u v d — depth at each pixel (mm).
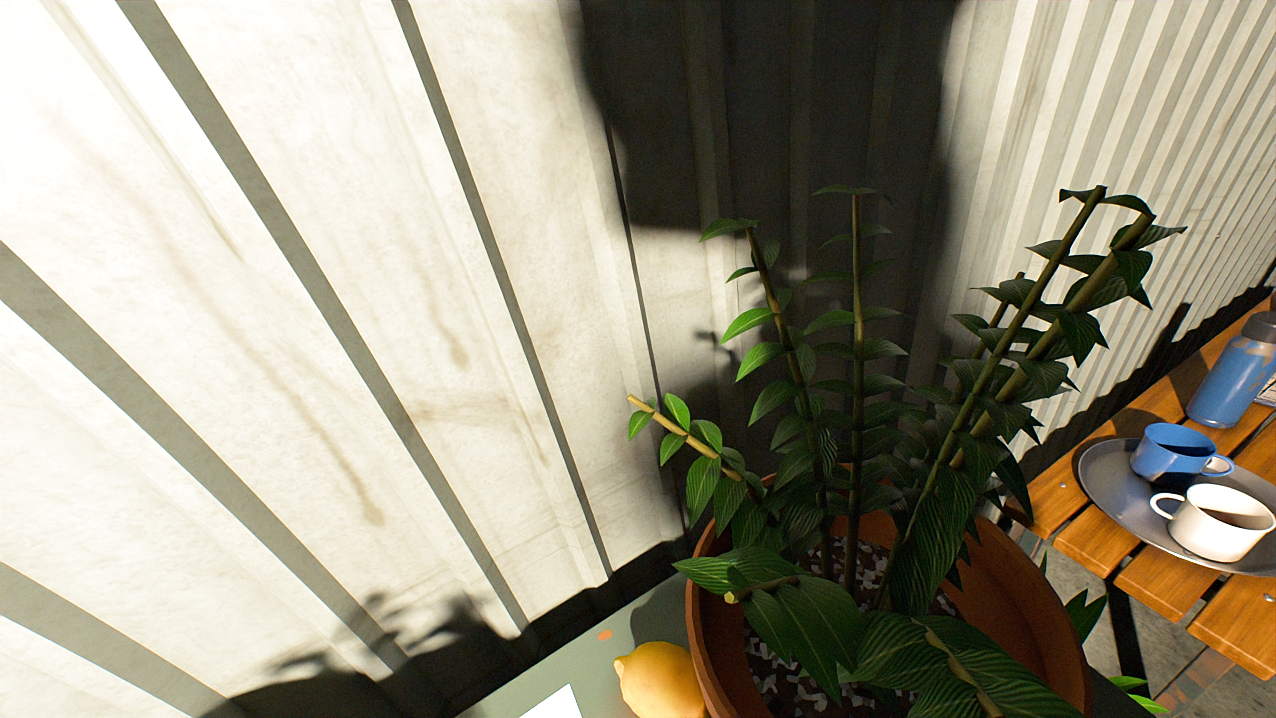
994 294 208
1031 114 531
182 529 279
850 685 244
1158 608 731
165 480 255
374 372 290
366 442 306
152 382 244
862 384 207
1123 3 519
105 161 206
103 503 256
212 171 214
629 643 385
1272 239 1344
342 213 253
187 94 203
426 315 296
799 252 429
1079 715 92
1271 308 1256
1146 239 106
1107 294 117
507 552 413
